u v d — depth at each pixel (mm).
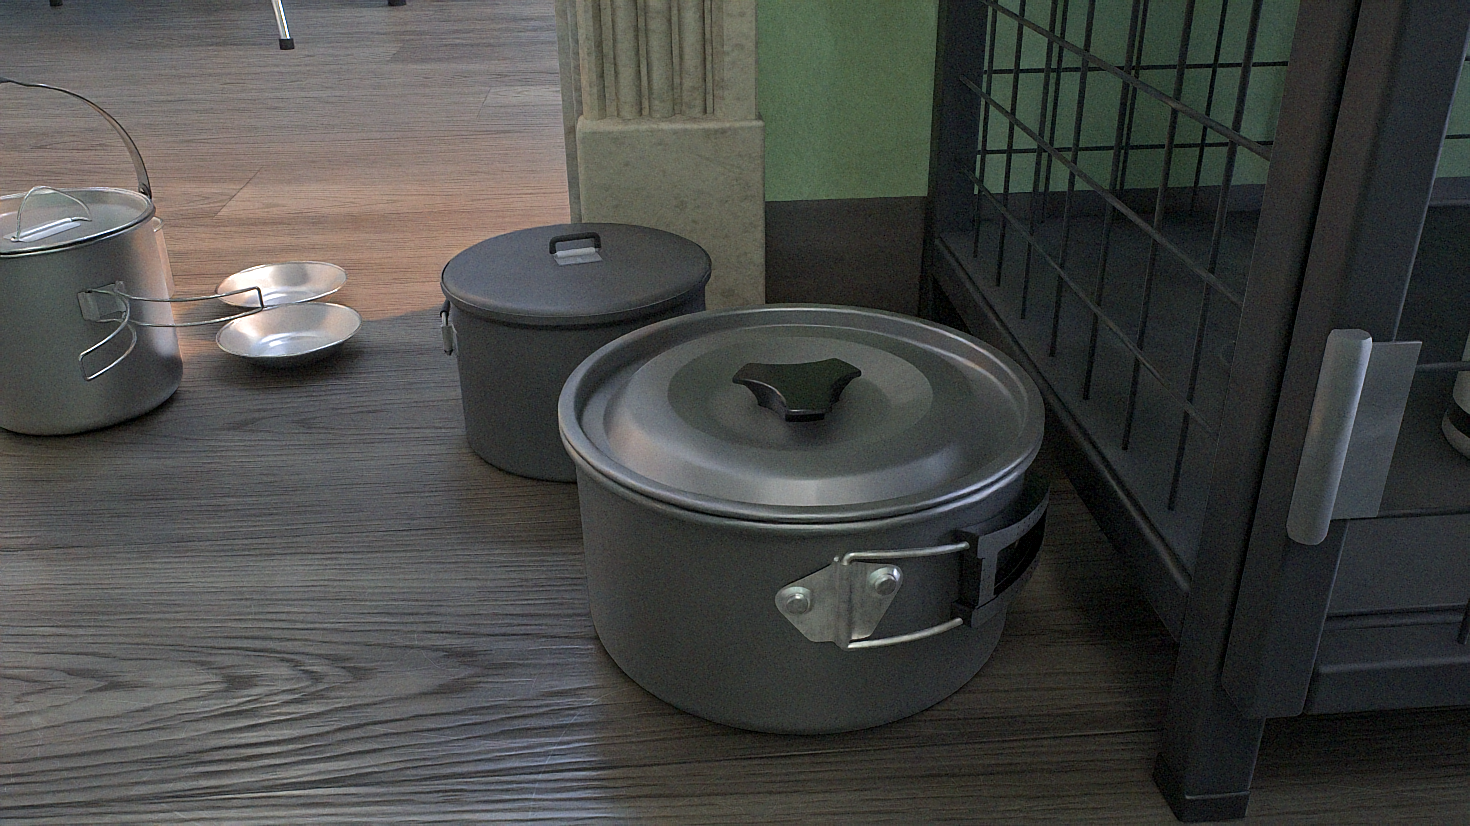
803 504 443
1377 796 453
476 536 620
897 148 782
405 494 658
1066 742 480
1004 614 519
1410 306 649
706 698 476
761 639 454
